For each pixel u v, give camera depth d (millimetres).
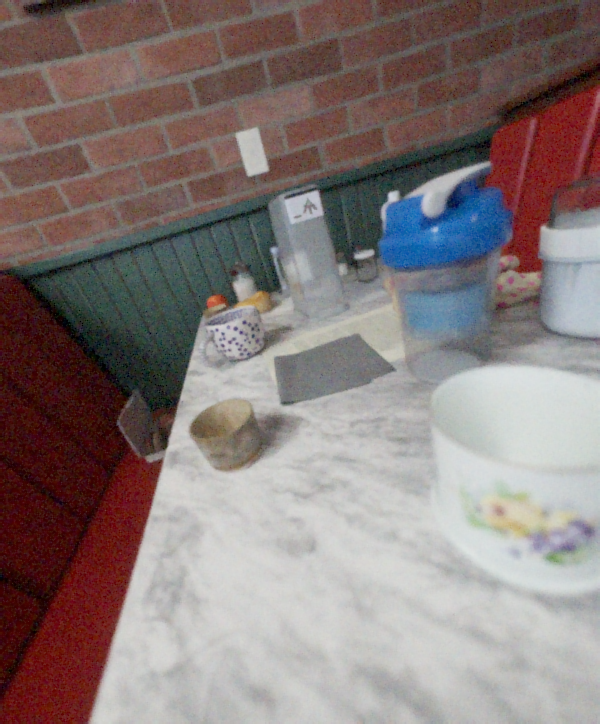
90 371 951
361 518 213
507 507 138
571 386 165
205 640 173
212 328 502
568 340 333
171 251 957
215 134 871
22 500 571
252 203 931
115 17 744
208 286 1023
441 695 132
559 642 137
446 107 973
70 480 686
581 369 287
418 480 227
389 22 859
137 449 827
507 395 193
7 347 707
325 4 815
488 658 138
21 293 838
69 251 909
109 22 745
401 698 134
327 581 182
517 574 157
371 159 983
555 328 335
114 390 1023
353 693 139
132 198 890
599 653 132
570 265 296
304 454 286
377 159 987
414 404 307
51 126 795
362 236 1065
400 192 1032
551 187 836
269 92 861
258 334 525
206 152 884
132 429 839
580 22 963
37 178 829
